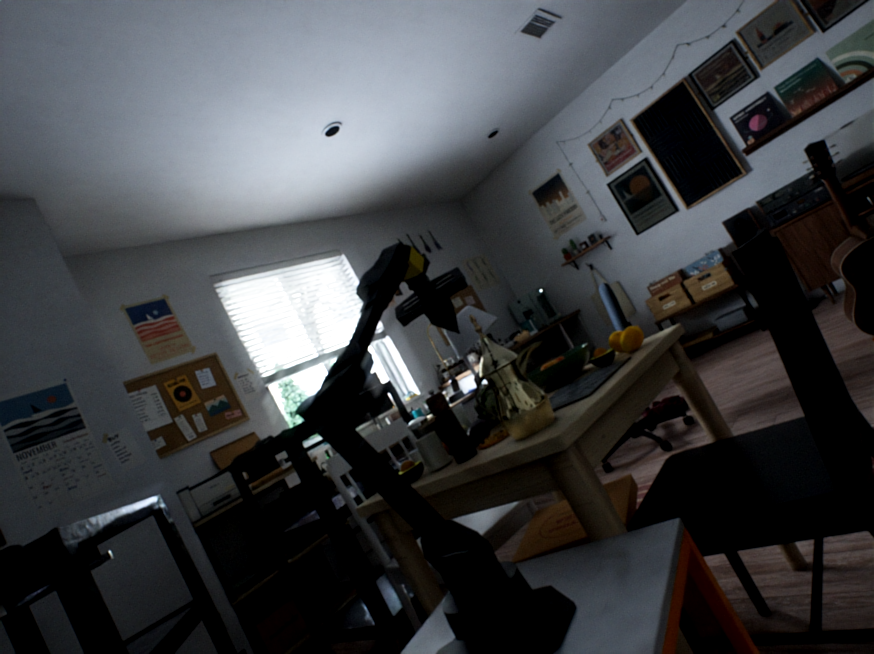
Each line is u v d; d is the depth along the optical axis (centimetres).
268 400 372.7
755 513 93.9
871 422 201.5
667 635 61.6
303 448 214.8
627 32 442.8
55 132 235.1
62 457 228.0
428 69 342.6
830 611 126.0
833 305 400.6
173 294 360.9
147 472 246.7
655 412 353.7
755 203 453.1
